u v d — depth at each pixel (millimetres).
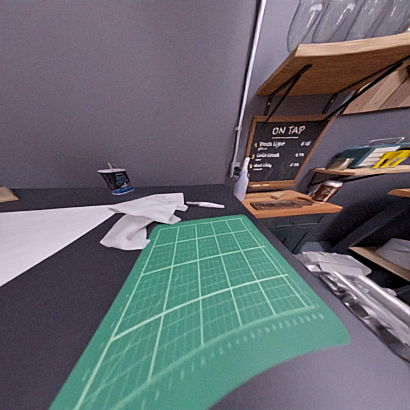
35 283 177
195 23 419
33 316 149
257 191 846
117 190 434
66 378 116
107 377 111
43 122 469
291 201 664
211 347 116
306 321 136
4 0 381
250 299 144
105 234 246
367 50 409
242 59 474
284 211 582
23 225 284
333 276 537
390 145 699
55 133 484
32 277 184
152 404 102
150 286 154
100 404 104
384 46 416
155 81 450
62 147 505
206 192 492
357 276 555
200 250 203
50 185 568
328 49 381
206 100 502
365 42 399
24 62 414
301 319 137
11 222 295
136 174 599
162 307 137
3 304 163
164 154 574
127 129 500
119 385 108
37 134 482
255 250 207
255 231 255
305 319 137
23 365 125
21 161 516
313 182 903
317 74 455
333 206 655
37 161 520
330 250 1292
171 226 264
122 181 445
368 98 653
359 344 134
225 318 130
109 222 283
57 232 258
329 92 598
